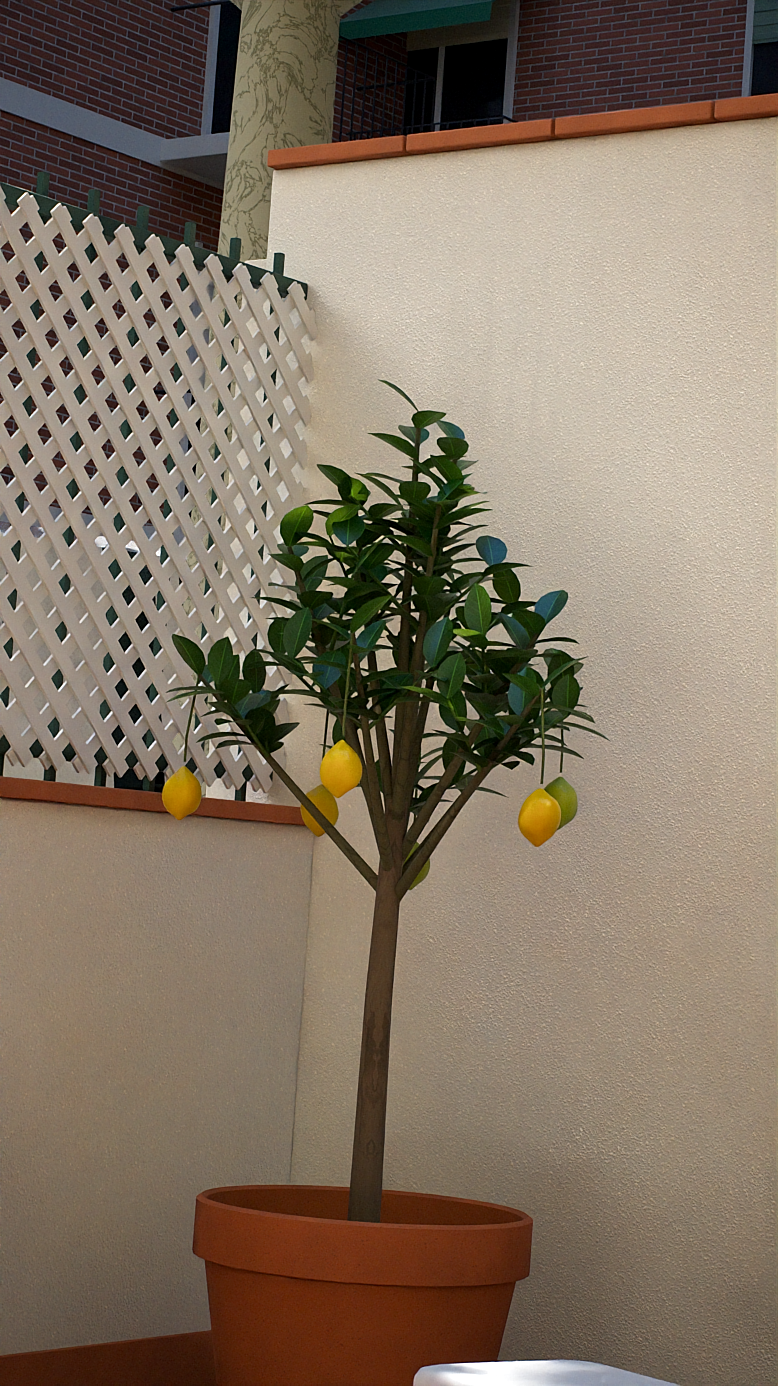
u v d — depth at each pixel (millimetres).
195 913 4889
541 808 4056
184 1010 4871
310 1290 4096
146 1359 4796
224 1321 4201
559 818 4071
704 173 4815
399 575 4487
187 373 4967
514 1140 4851
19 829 4552
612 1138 4745
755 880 4640
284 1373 4121
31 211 4660
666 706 4762
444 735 4102
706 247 4800
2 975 4528
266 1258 4107
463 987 4936
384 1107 4304
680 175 4841
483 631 4208
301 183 5297
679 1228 4660
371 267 5189
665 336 4829
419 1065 4973
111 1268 4737
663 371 4825
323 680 4213
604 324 4899
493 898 4919
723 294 4773
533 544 4939
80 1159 4675
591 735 4839
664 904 4730
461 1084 4921
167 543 4933
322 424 5219
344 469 5181
